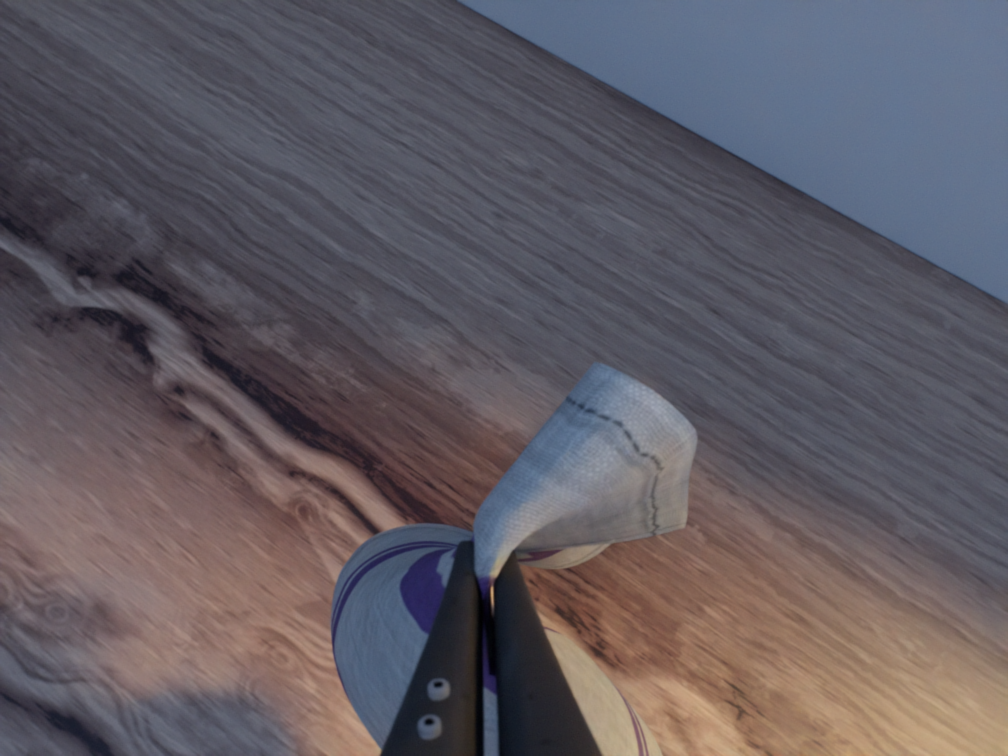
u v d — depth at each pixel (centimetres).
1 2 71.1
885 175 60.1
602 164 66.5
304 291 60.9
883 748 49.7
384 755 9.3
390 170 65.5
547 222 64.1
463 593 12.2
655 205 65.1
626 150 67.1
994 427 58.4
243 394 57.4
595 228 64.0
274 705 49.5
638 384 13.5
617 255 63.1
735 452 57.0
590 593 52.8
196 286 60.7
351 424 56.8
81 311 59.6
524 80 69.7
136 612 51.3
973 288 63.0
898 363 60.2
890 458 57.2
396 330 59.8
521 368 59.0
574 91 69.5
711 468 56.4
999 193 55.7
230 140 66.2
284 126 66.9
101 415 56.4
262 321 59.8
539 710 9.7
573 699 10.1
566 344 59.9
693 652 51.5
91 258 61.4
